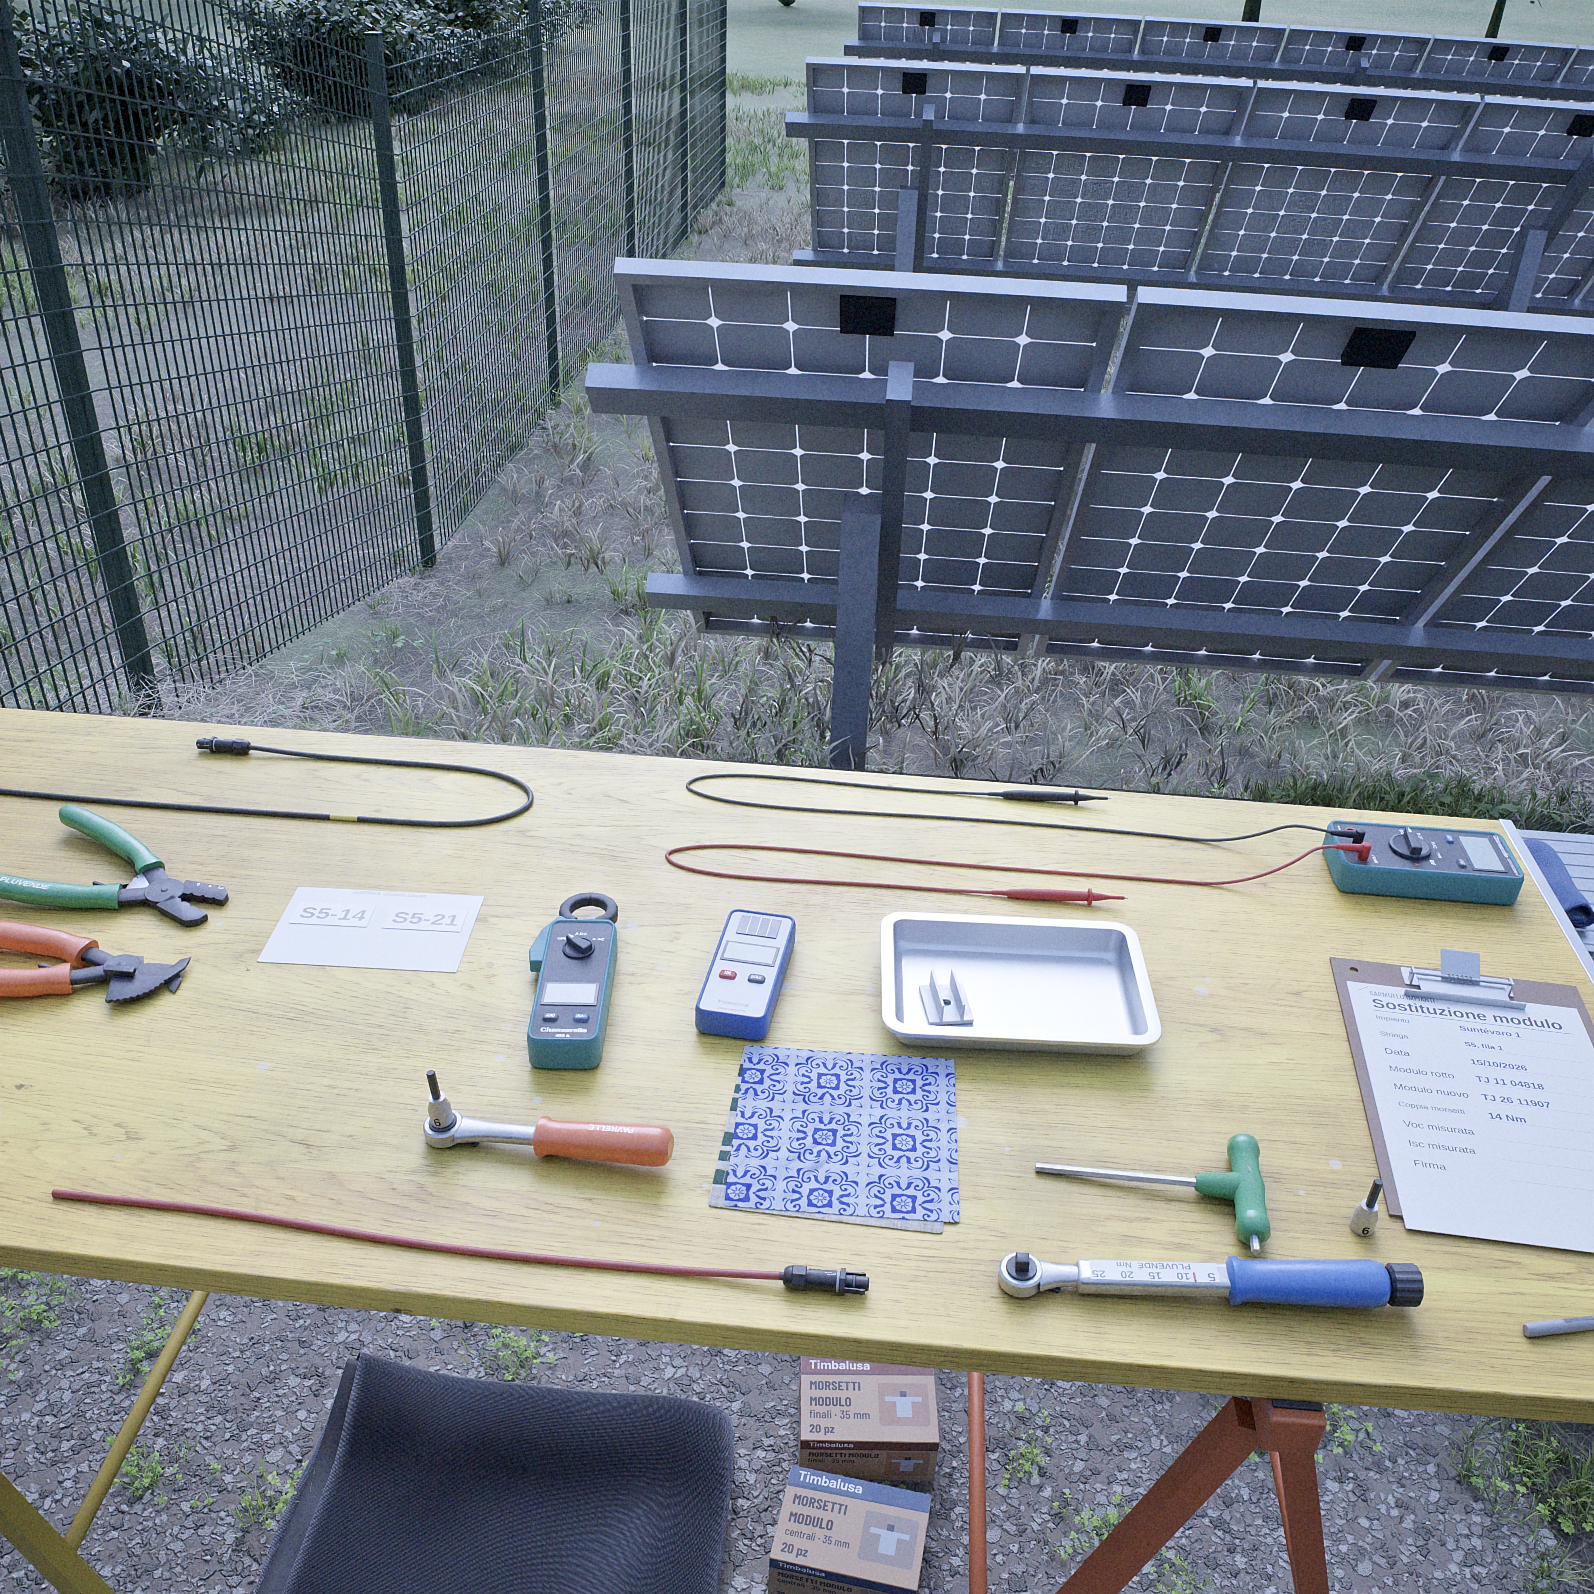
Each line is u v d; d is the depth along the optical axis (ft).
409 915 4.472
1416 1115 3.855
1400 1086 3.949
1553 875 6.595
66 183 10.643
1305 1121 3.843
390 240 17.393
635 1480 5.594
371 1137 3.688
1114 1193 3.610
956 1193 3.587
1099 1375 3.220
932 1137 3.746
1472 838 4.836
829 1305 3.298
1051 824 5.015
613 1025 4.083
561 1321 3.291
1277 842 4.984
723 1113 3.805
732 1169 3.631
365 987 4.184
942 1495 5.753
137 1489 5.636
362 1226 3.443
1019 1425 6.032
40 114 39.261
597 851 4.807
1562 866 6.686
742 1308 3.283
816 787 5.191
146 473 22.466
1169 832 5.016
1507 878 4.643
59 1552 4.485
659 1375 6.185
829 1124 3.774
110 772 5.124
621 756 5.329
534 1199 3.534
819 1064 3.965
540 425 25.266
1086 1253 3.447
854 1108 3.827
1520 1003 4.230
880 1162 3.667
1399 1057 4.049
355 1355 6.210
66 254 36.071
